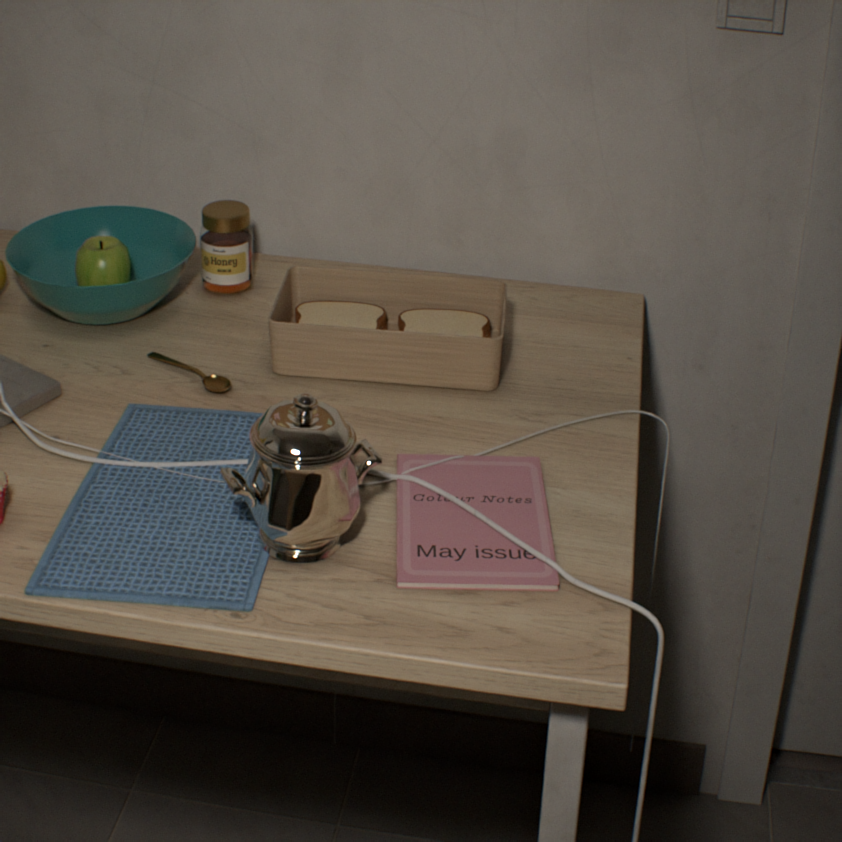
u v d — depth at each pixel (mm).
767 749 2093
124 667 2243
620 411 1542
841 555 2071
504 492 1392
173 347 1644
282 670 1265
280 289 1635
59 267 1772
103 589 1242
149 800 2112
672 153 1756
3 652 2276
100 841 2036
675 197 1779
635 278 1834
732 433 1901
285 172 1855
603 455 1469
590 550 1323
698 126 1735
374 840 2062
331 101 1804
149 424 1487
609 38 1709
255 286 1792
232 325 1696
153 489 1382
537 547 1314
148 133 1865
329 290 1699
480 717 2165
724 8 1660
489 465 1433
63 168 1907
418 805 2126
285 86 1806
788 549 1945
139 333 1672
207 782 2151
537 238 1834
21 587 1244
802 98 1697
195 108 1839
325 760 2202
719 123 1729
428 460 1438
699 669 2069
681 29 1689
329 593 1255
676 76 1714
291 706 2216
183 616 1219
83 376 1578
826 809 2134
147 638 1225
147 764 2178
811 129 1711
